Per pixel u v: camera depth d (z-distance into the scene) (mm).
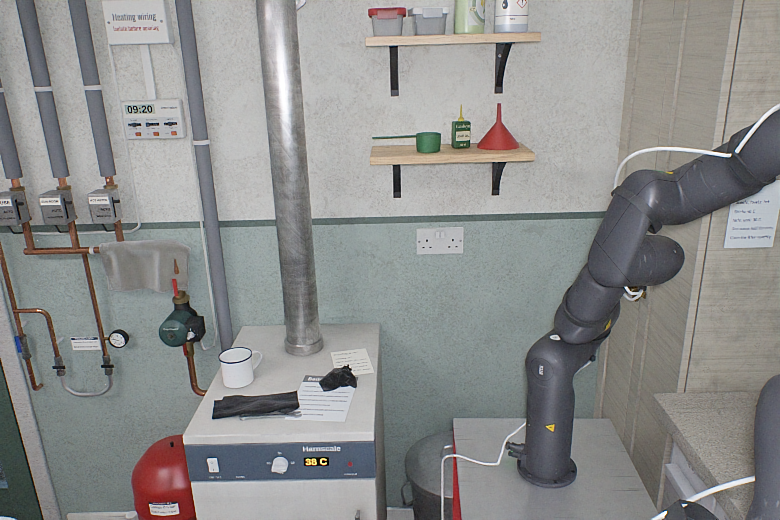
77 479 2217
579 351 1209
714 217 1313
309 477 1462
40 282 1963
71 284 1965
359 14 1693
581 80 1748
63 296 1979
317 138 1806
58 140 1757
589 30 1704
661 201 907
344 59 1732
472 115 1782
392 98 1767
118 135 1806
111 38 1672
